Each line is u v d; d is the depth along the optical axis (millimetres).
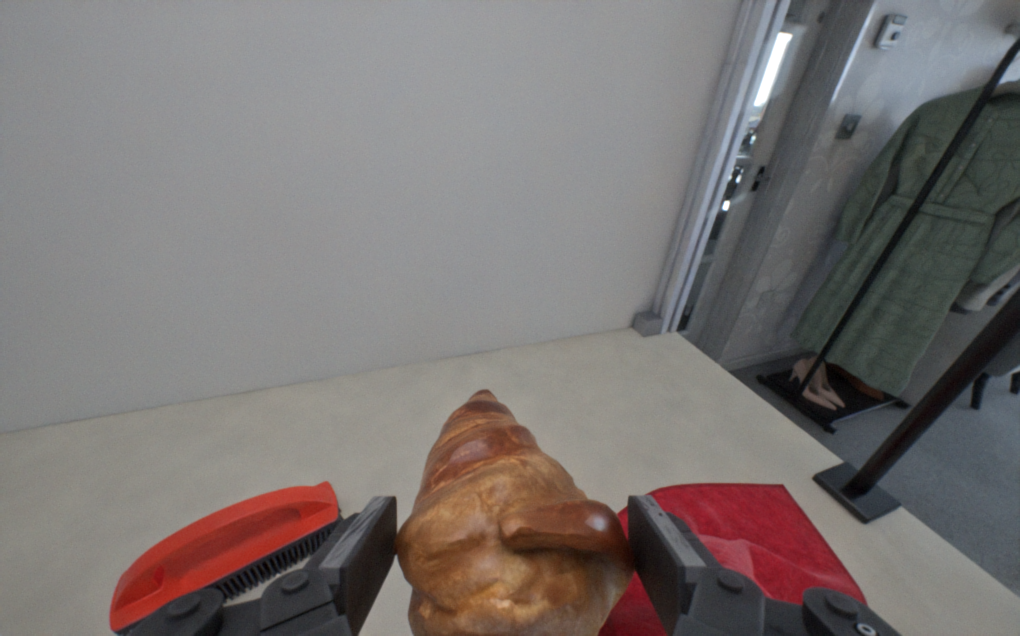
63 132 333
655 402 548
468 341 612
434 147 443
